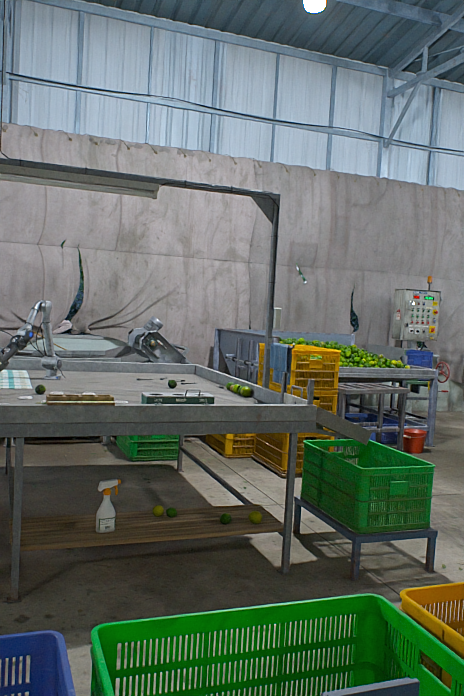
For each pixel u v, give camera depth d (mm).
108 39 6710
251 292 7267
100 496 3910
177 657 1205
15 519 2477
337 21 7012
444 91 8202
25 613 2409
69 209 6504
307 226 7441
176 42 6962
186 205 6962
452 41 7451
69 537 2660
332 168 7745
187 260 7038
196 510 3109
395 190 7913
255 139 7362
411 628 1229
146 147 6833
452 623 1425
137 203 6772
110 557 2984
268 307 3454
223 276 7153
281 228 7326
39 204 6410
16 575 2495
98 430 2557
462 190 8280
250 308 7251
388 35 7302
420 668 1200
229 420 2751
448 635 1218
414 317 7526
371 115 7862
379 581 2887
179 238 6962
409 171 8128
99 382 3824
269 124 7407
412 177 8137
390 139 7755
